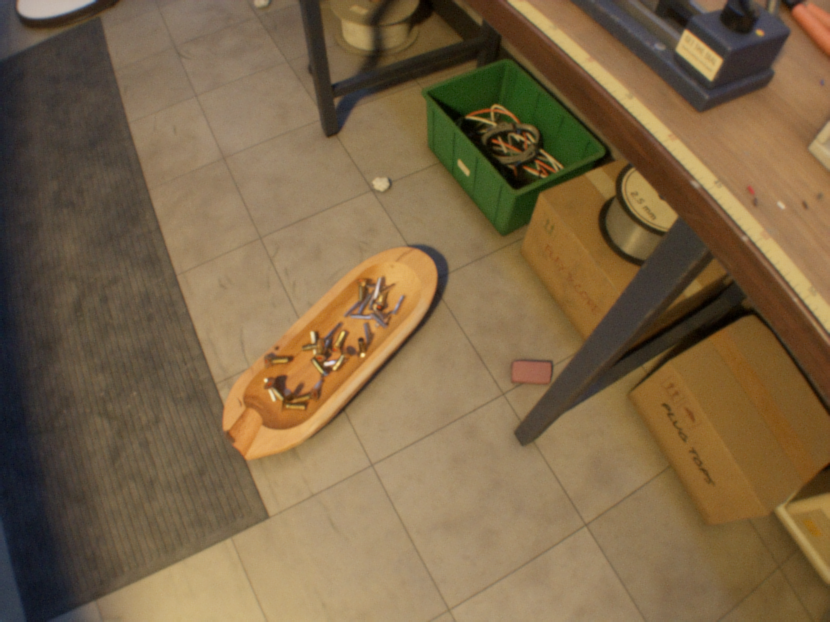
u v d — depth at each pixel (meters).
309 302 1.242
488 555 0.984
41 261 1.294
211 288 1.259
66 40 1.774
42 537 0.971
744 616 0.907
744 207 0.332
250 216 1.361
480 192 1.306
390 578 0.964
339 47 1.694
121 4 1.881
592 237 1.044
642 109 0.372
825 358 0.292
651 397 1.040
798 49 0.427
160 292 1.249
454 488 1.045
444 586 0.957
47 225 1.350
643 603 0.932
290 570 0.968
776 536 0.980
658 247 0.446
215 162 1.452
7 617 0.891
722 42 0.328
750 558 0.962
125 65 1.681
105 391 1.129
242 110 1.552
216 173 1.432
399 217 1.358
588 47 0.409
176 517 1.007
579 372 0.695
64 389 1.128
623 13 0.406
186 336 1.196
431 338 1.200
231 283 1.266
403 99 1.569
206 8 1.833
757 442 0.864
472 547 0.991
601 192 1.099
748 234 0.320
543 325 1.216
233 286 1.262
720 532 0.991
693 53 0.355
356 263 1.293
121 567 0.954
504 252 1.309
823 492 0.858
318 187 1.405
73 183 1.421
